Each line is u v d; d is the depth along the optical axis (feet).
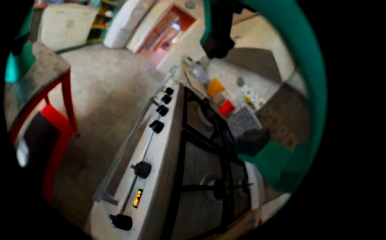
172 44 22.530
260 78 1.878
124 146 0.752
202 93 1.688
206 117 1.039
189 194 0.331
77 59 3.529
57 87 2.042
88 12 2.444
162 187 0.314
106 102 3.492
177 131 0.688
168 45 21.310
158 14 6.708
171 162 0.461
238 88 2.647
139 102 4.817
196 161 0.568
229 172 0.636
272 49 0.829
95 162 1.770
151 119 1.403
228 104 2.062
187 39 7.559
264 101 1.476
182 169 0.422
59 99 1.947
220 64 4.992
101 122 2.808
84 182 1.084
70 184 0.715
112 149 2.439
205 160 0.624
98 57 4.892
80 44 3.698
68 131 1.351
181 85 1.476
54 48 1.967
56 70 0.557
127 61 6.917
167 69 9.373
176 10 8.242
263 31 1.147
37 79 0.305
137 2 4.243
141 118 1.129
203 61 8.267
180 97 1.142
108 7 3.894
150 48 12.915
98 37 5.307
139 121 1.078
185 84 1.582
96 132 2.445
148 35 8.433
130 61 7.227
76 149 1.600
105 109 3.259
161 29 11.257
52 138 0.780
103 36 5.737
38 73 0.324
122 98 4.240
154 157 0.567
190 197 0.315
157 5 6.189
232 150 1.086
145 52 11.431
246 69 2.678
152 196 0.260
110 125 2.984
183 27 17.012
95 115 2.799
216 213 0.219
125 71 5.851
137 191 0.369
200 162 0.580
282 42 0.622
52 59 0.536
